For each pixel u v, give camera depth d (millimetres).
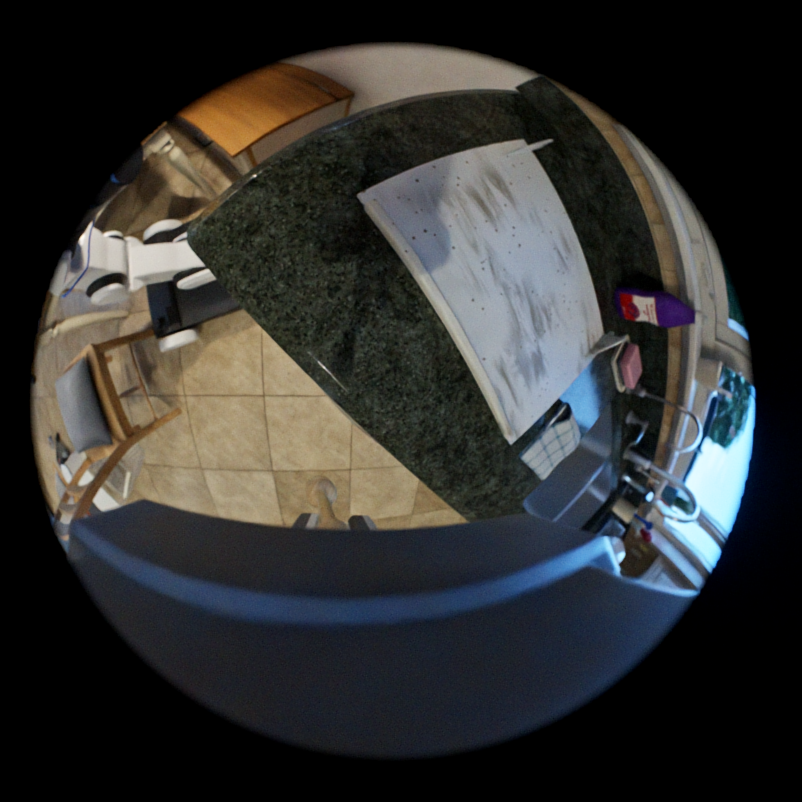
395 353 279
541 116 175
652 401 465
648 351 400
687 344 268
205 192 575
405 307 263
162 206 590
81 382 378
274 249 204
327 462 1335
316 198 194
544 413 388
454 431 342
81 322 389
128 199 442
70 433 372
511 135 195
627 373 388
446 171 204
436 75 196
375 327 263
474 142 196
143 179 429
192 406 1013
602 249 306
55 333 226
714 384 209
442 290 258
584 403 421
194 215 691
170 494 1116
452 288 260
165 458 1042
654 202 149
